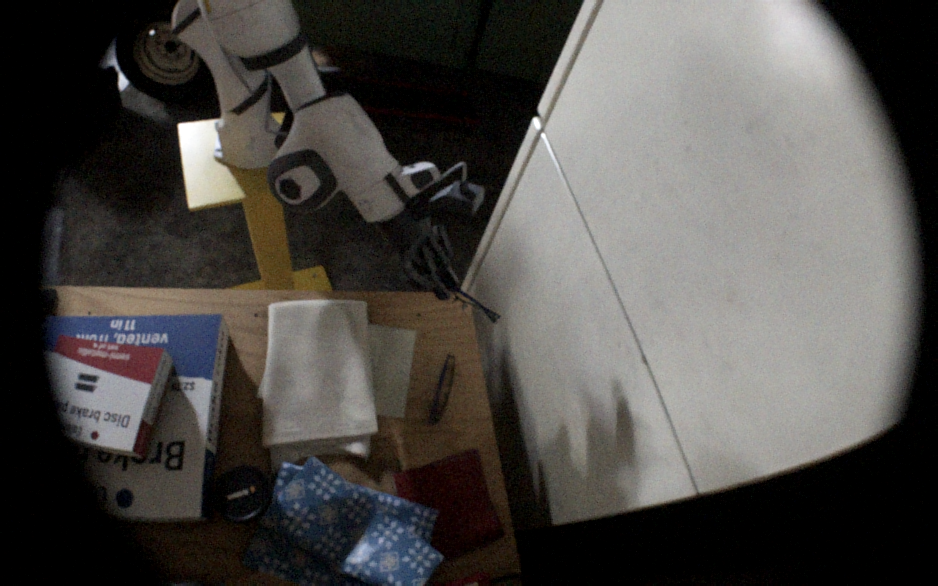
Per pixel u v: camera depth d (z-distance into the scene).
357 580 0.509
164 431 0.481
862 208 0.242
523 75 2.432
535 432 0.725
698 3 0.374
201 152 0.896
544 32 2.216
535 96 2.715
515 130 3.046
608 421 0.523
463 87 3.233
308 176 0.500
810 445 0.273
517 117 3.183
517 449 0.799
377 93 2.634
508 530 0.613
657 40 0.437
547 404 0.684
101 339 0.517
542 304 0.709
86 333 0.512
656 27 0.437
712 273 0.373
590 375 0.565
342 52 3.042
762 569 0.433
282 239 1.177
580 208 0.599
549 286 0.686
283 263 1.264
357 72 2.919
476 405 0.726
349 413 0.637
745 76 0.330
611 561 1.363
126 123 1.966
